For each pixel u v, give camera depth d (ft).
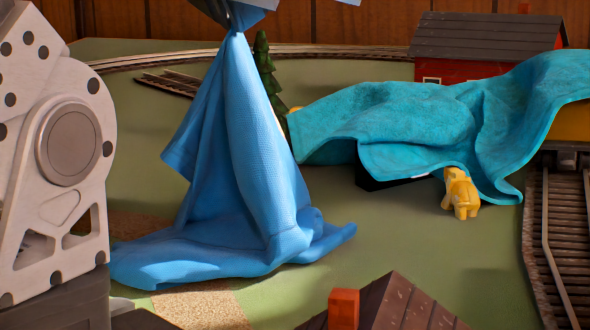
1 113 1.468
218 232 2.556
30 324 1.574
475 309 2.211
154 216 2.832
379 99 3.402
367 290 1.615
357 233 2.677
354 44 5.662
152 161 3.376
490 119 3.070
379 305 1.497
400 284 1.596
